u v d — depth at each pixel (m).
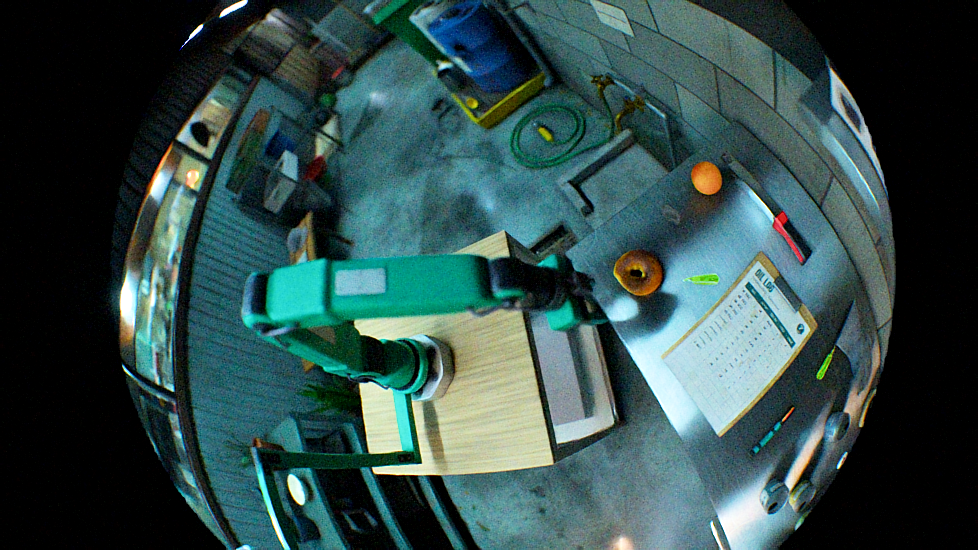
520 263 0.482
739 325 0.581
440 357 0.838
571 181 1.790
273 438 1.271
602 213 1.717
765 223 0.602
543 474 1.475
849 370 0.369
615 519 1.222
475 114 2.268
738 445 0.499
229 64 2.650
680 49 0.683
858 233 0.368
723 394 0.555
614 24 0.869
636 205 0.777
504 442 0.740
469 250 0.952
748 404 0.517
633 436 1.346
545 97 2.191
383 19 2.217
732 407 0.535
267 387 1.606
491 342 0.837
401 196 2.571
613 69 1.231
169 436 1.634
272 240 2.379
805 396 0.441
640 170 1.677
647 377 0.654
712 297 0.633
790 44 0.261
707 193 0.665
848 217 0.396
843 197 0.388
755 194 0.594
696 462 0.536
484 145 2.309
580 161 1.905
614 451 1.362
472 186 2.238
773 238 0.584
